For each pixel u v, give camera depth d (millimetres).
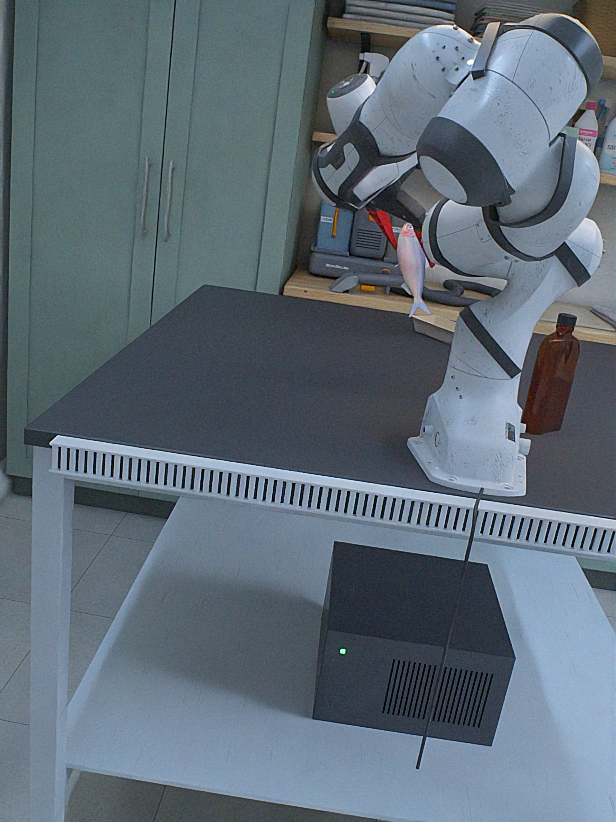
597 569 2576
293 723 1510
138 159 2306
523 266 1073
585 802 1407
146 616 1780
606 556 1042
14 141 2314
